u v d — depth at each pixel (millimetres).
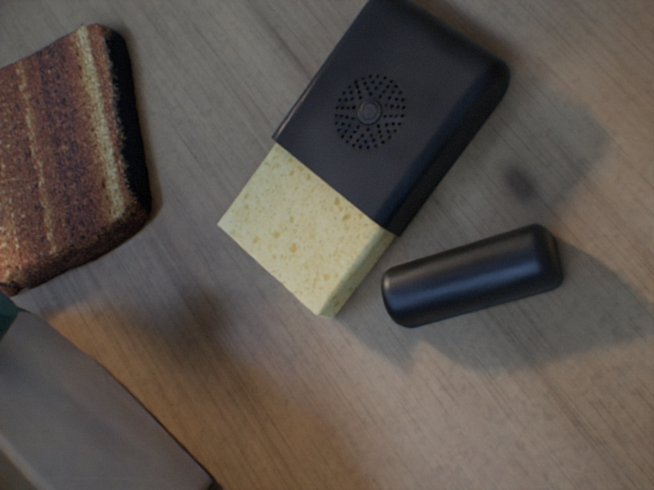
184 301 412
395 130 357
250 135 412
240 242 385
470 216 361
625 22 348
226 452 390
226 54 425
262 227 382
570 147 349
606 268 336
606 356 331
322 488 369
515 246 332
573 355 336
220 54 427
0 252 446
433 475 350
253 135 411
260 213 383
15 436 318
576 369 334
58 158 440
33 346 393
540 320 343
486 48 371
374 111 361
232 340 398
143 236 428
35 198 442
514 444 339
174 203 423
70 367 397
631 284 331
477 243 342
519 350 344
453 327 357
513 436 340
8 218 448
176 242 419
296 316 387
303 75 405
